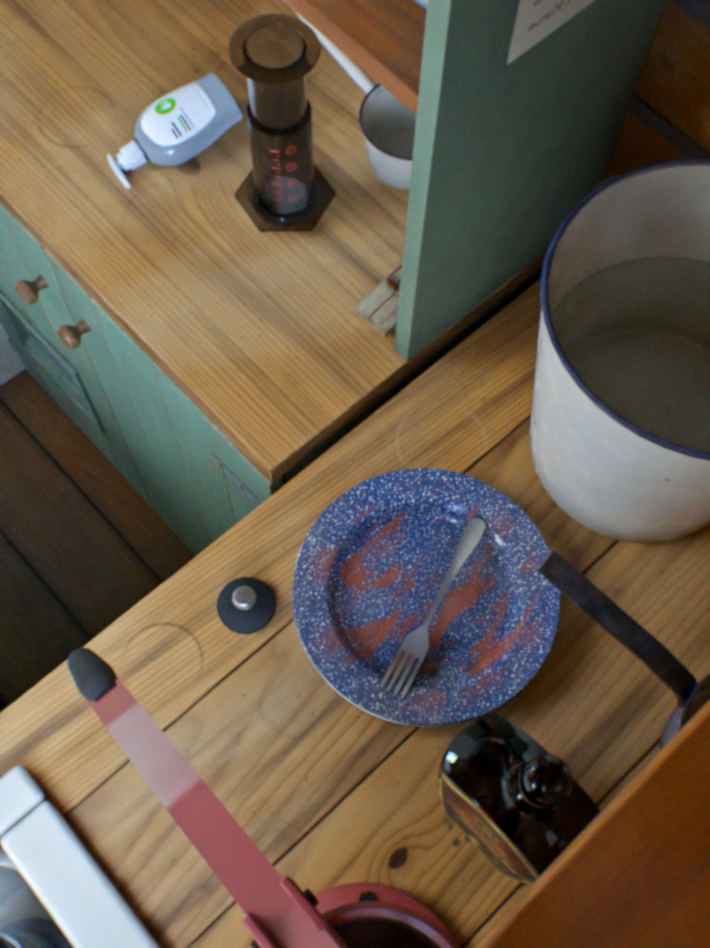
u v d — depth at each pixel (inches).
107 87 46.98
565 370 30.34
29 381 80.46
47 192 44.56
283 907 21.40
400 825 34.16
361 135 46.07
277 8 49.07
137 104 46.61
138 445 59.25
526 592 36.46
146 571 74.20
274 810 34.30
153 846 33.82
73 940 32.15
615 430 30.05
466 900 33.26
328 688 35.97
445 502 37.85
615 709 35.80
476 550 37.71
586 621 37.07
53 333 57.01
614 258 36.24
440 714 34.53
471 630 36.50
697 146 38.18
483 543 37.82
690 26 35.16
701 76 35.81
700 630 36.99
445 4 25.98
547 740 35.34
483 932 32.90
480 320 44.03
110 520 75.80
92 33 48.26
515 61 30.20
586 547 38.23
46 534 75.30
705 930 11.91
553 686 36.10
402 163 42.84
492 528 37.49
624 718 35.68
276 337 41.78
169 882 33.38
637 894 12.05
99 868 33.07
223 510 51.76
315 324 42.05
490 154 33.34
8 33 48.15
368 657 36.08
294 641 36.64
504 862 31.21
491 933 12.03
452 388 40.91
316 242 43.71
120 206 44.33
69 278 44.69
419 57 29.98
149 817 34.18
